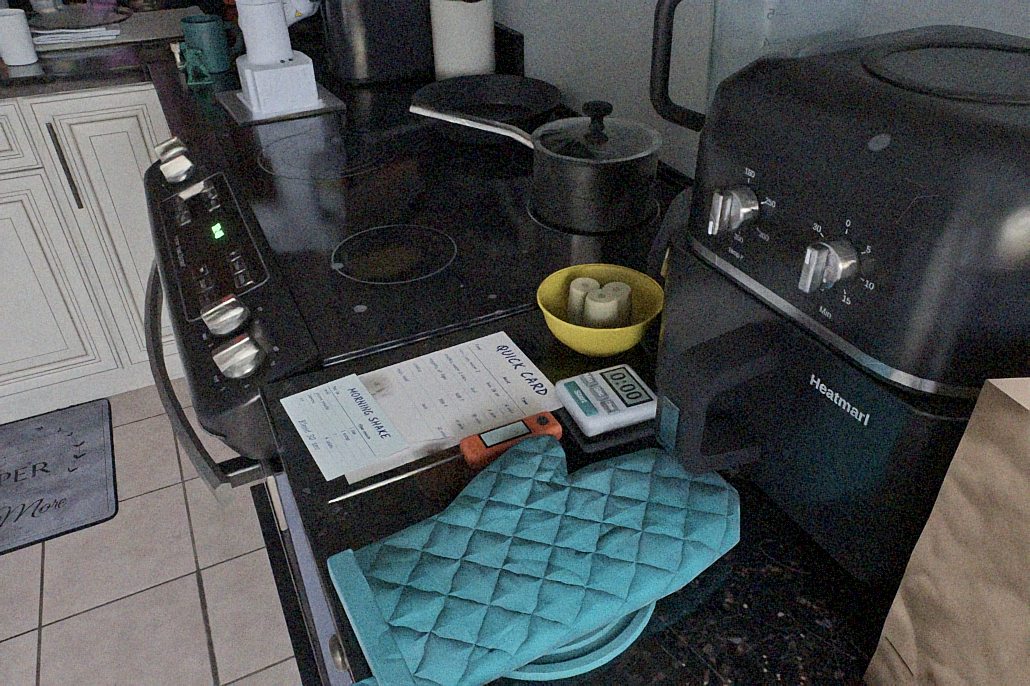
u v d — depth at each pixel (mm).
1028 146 388
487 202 1080
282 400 728
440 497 624
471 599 508
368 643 482
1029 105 431
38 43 1828
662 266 789
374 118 1383
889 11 777
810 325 493
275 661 1513
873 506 488
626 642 506
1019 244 385
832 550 534
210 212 1090
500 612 499
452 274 913
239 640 1552
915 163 411
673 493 583
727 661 502
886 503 479
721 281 566
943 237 399
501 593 511
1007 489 352
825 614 530
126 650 1540
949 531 393
